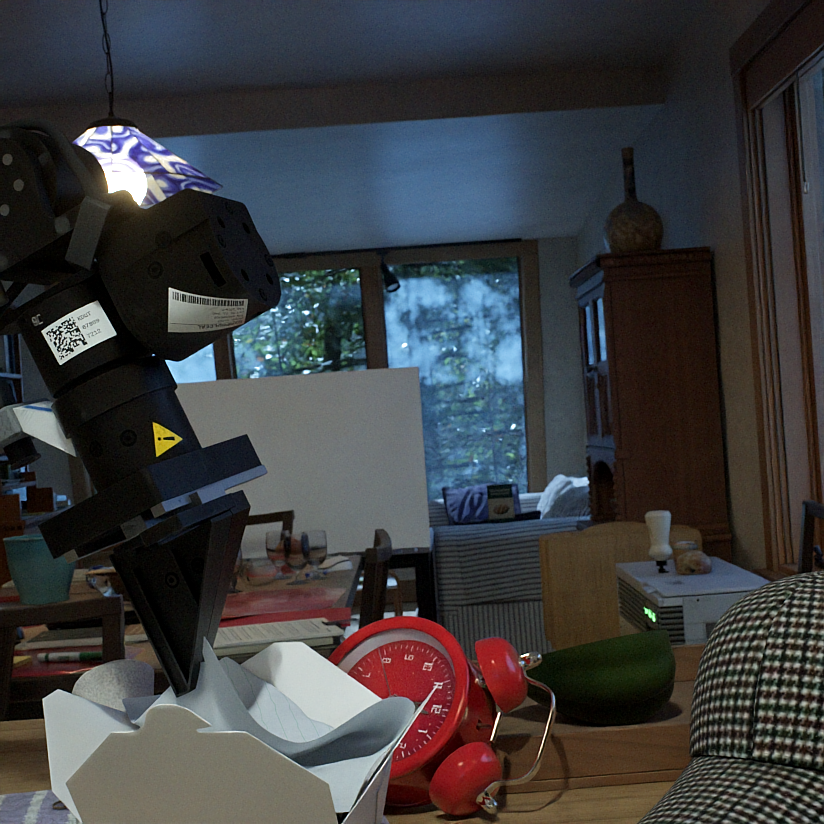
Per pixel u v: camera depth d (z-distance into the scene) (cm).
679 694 118.0
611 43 531.9
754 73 431.1
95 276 72.4
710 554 497.6
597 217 778.9
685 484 499.7
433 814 90.2
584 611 468.0
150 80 539.9
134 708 80.1
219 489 71.8
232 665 81.2
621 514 499.6
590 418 564.7
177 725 63.4
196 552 73.4
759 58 424.2
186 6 449.1
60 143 72.1
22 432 75.1
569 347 890.5
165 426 72.1
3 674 243.0
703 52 496.8
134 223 70.3
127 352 72.3
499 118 578.3
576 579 468.6
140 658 267.4
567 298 881.8
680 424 499.7
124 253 70.5
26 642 287.1
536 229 844.0
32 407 75.5
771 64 411.6
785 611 74.1
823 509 332.4
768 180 441.6
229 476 73.9
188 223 69.5
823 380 430.5
